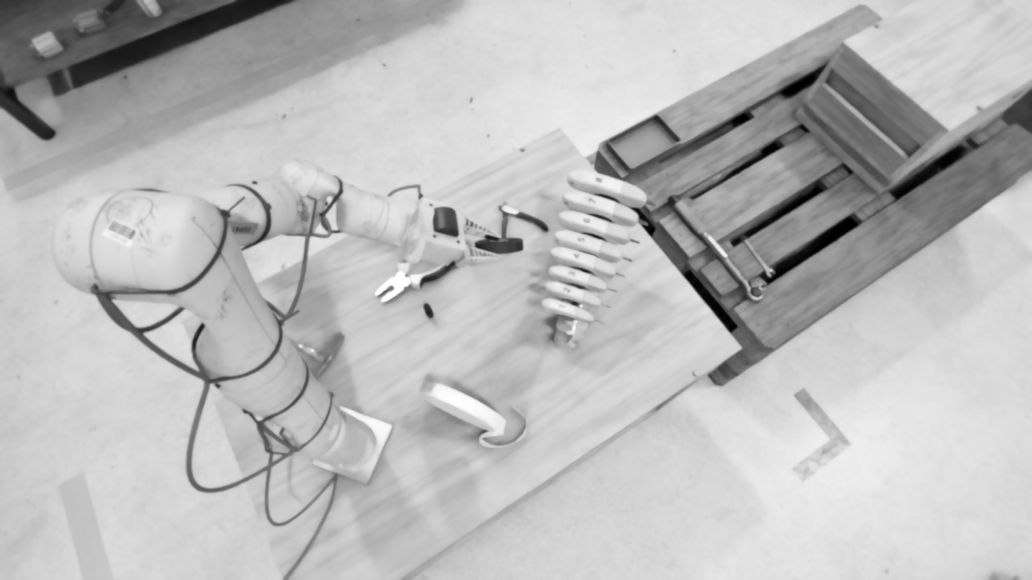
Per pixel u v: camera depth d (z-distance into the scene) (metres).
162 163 2.184
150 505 1.661
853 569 1.580
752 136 1.689
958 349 1.850
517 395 1.094
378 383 1.106
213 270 0.436
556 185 1.300
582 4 2.545
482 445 1.055
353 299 1.182
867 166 1.582
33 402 1.792
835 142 1.636
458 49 2.431
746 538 1.615
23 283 1.969
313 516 1.004
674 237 1.544
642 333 1.147
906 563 1.586
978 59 1.416
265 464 1.042
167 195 0.420
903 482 1.677
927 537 1.614
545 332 1.149
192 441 0.550
